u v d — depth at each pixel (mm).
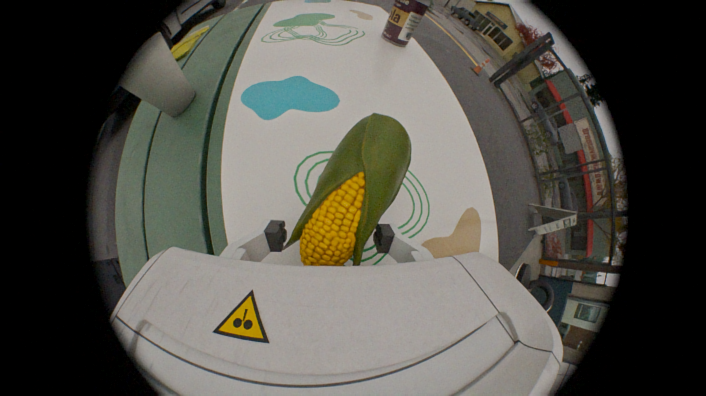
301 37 140
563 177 1161
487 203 187
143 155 69
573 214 771
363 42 166
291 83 131
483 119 1420
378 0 1549
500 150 1447
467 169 180
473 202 177
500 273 51
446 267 57
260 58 122
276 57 128
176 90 63
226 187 108
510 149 1589
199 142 102
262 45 123
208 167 105
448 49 1631
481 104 1493
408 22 127
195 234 96
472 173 182
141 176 69
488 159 1305
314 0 163
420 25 1613
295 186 125
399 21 129
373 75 158
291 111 129
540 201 1868
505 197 1348
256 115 119
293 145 127
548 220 1835
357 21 176
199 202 101
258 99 120
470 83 1531
